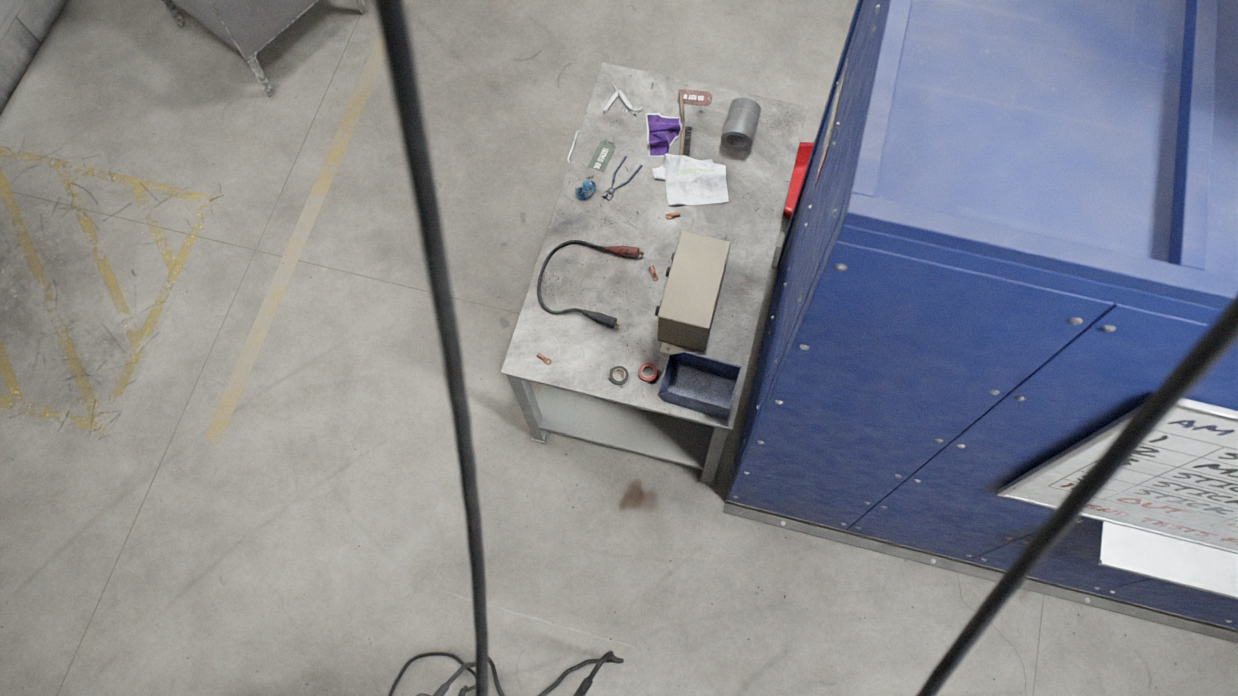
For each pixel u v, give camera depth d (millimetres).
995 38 1743
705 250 3042
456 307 4162
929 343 1956
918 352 2011
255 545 3797
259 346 4097
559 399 3782
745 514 3836
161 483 3885
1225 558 2676
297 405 4003
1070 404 2062
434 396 4018
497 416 3987
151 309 4158
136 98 4545
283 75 4592
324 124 4494
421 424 3974
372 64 4615
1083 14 1762
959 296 1735
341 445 3942
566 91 4560
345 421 3979
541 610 3708
